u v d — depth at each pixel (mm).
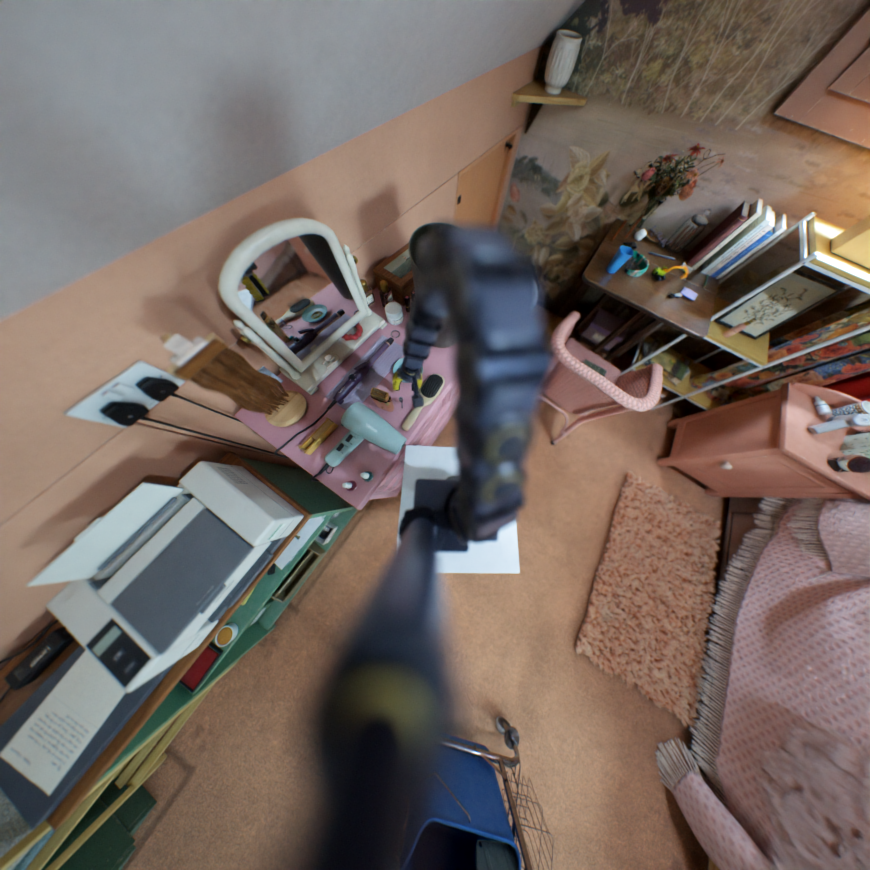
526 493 1419
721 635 1166
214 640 757
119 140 235
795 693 873
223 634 746
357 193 646
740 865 759
